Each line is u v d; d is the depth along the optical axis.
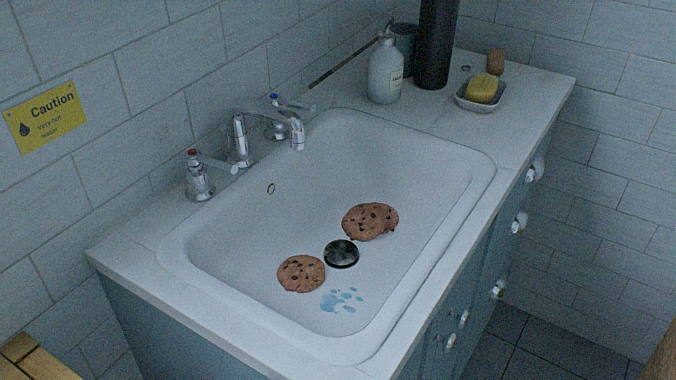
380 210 0.944
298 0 0.973
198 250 0.791
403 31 1.135
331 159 1.042
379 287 0.850
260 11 0.894
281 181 0.932
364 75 1.153
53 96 0.628
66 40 0.620
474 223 0.795
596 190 1.338
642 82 1.140
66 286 0.749
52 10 0.593
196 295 0.690
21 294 0.690
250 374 0.672
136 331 0.840
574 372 1.543
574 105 1.250
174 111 0.806
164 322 0.744
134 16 0.687
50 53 0.609
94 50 0.655
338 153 1.046
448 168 0.948
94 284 0.792
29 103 0.606
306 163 0.984
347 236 0.941
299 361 0.616
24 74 0.592
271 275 0.870
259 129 0.990
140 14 0.694
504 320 1.683
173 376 0.864
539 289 1.624
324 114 1.017
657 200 1.265
